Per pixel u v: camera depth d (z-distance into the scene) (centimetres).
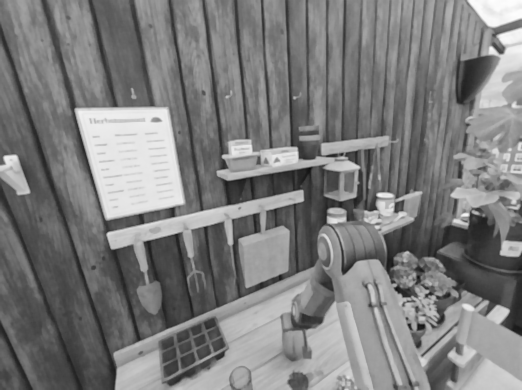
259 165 92.0
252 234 100.5
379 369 27.3
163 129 74.2
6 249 62.2
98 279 74.5
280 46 88.9
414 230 169.6
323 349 82.0
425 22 128.5
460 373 99.1
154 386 74.0
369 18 107.8
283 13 87.1
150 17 67.3
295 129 100.5
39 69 58.3
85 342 76.3
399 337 28.5
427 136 152.6
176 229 81.6
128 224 75.5
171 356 81.7
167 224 79.7
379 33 113.0
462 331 88.8
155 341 86.0
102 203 70.2
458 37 148.1
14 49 55.8
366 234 35.0
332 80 104.7
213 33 76.7
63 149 63.7
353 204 130.2
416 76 134.5
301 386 70.6
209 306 97.0
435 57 139.2
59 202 67.2
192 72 75.8
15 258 63.6
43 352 71.1
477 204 99.6
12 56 56.2
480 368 103.9
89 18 61.3
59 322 72.0
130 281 79.6
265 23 84.9
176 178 79.3
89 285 74.0
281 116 95.3
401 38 121.9
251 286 105.7
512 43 179.3
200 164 83.4
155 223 77.9
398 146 139.1
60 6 58.0
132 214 74.8
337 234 35.1
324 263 37.2
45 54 58.4
